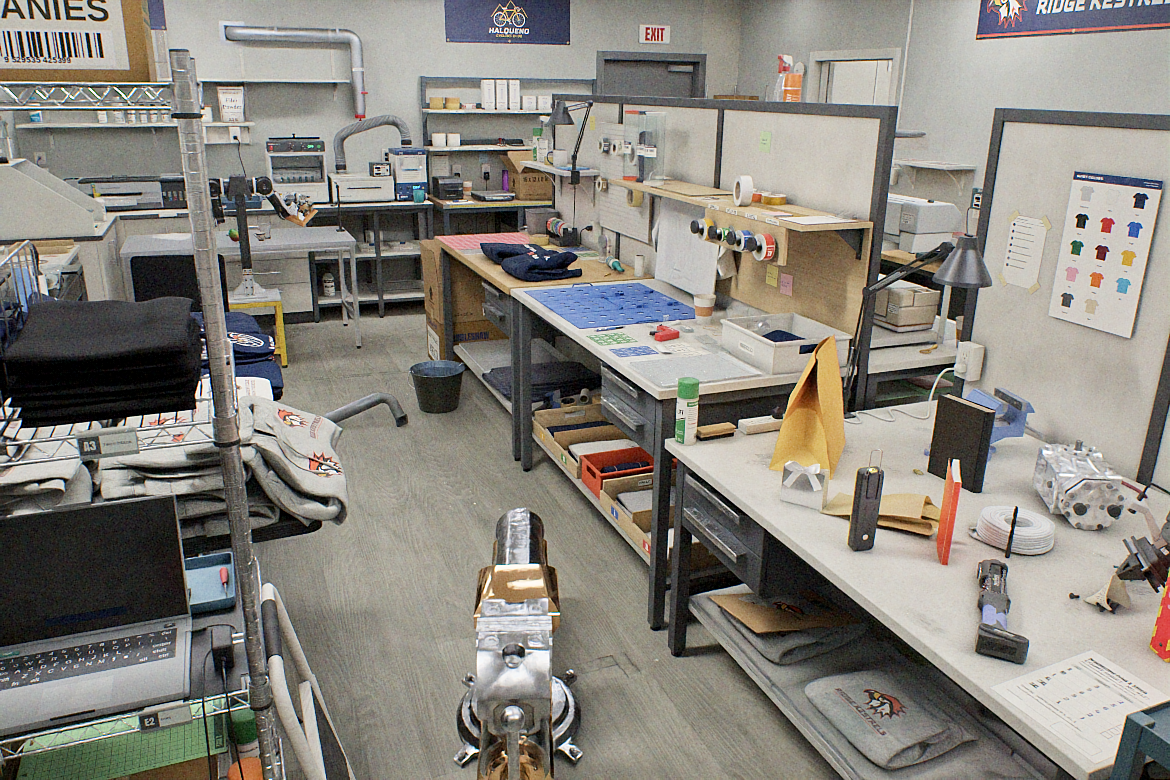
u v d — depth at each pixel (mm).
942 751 2238
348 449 4586
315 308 6949
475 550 3610
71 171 6599
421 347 6383
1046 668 1674
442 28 7277
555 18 7592
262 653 1414
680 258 3930
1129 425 2513
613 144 4491
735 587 2992
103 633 1519
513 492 4130
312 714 1691
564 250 5077
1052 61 5230
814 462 2510
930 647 1737
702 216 3709
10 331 1403
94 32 1096
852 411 3088
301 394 5384
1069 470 2249
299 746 1402
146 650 1476
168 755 1648
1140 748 1336
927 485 2453
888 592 1926
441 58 7346
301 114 7076
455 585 3355
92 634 1516
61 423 1229
